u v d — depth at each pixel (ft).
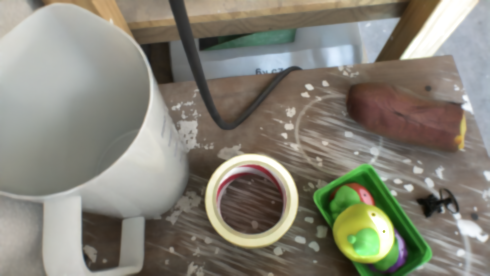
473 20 3.390
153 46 3.011
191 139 1.477
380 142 1.447
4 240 1.075
